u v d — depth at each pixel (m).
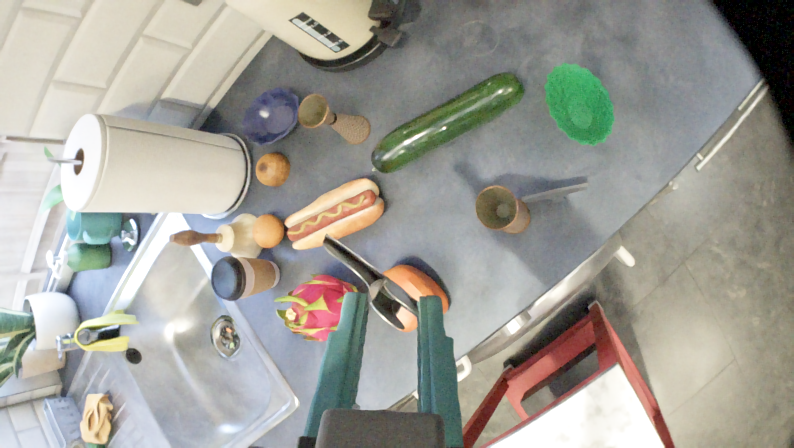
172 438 0.942
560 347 1.104
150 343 1.066
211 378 1.053
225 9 0.554
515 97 0.437
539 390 1.051
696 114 0.351
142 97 0.611
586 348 1.058
